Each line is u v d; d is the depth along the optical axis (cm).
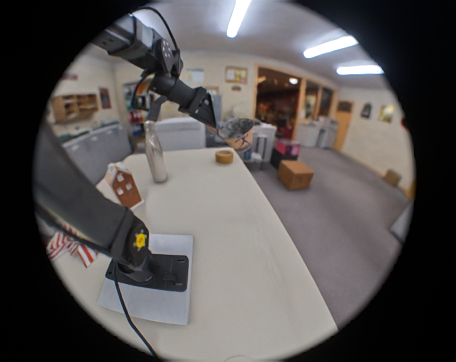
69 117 104.5
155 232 30.0
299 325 11.9
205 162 68.0
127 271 14.6
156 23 101.1
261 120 541.7
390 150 187.1
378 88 171.1
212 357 8.7
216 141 140.8
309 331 10.5
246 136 32.9
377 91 178.7
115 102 245.8
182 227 32.3
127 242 12.8
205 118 32.2
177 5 73.0
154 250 24.0
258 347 9.9
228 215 36.7
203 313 15.3
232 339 11.4
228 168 62.3
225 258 25.3
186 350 9.3
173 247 25.3
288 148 190.3
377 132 218.9
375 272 53.3
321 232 104.3
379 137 215.6
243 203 41.2
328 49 123.7
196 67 254.3
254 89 305.8
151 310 13.4
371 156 253.1
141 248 15.1
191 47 206.1
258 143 219.8
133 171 58.8
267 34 143.5
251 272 22.3
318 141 387.4
